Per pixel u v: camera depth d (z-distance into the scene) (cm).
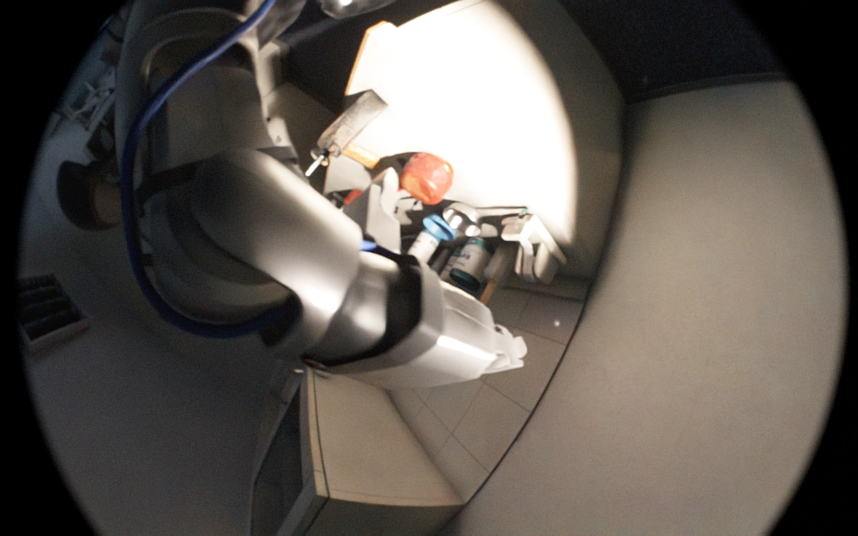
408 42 21.3
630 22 30.8
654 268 34.8
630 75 49.6
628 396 28.8
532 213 38.7
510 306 61.0
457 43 24.3
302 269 5.8
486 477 38.4
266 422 94.2
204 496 56.0
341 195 89.2
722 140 24.2
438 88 24.6
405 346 7.7
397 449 48.0
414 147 39.5
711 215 26.2
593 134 42.3
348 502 25.3
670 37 24.8
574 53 38.7
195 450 75.9
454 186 45.0
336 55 109.5
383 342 8.0
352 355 8.4
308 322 6.2
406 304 8.5
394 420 63.0
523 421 40.8
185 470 59.4
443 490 39.4
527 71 31.0
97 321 60.5
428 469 45.5
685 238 30.6
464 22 24.2
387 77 25.9
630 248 41.3
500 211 44.1
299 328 6.2
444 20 22.7
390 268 9.0
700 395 18.9
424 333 7.7
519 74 30.2
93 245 70.2
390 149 43.7
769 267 13.4
